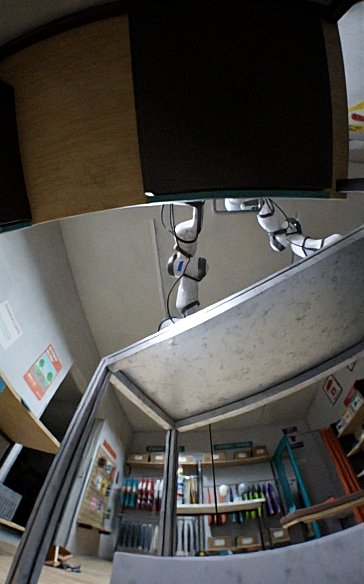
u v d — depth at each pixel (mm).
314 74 271
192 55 271
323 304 539
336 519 2130
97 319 3246
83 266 2858
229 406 714
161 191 390
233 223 2591
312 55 251
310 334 585
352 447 2308
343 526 1926
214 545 2121
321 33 223
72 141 443
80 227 2617
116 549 2203
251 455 3799
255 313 552
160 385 680
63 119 415
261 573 116
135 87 300
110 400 3736
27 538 175
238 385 679
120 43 332
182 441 4440
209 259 2803
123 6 263
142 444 4396
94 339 3428
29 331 1921
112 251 2765
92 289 3015
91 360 3242
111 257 2801
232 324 568
